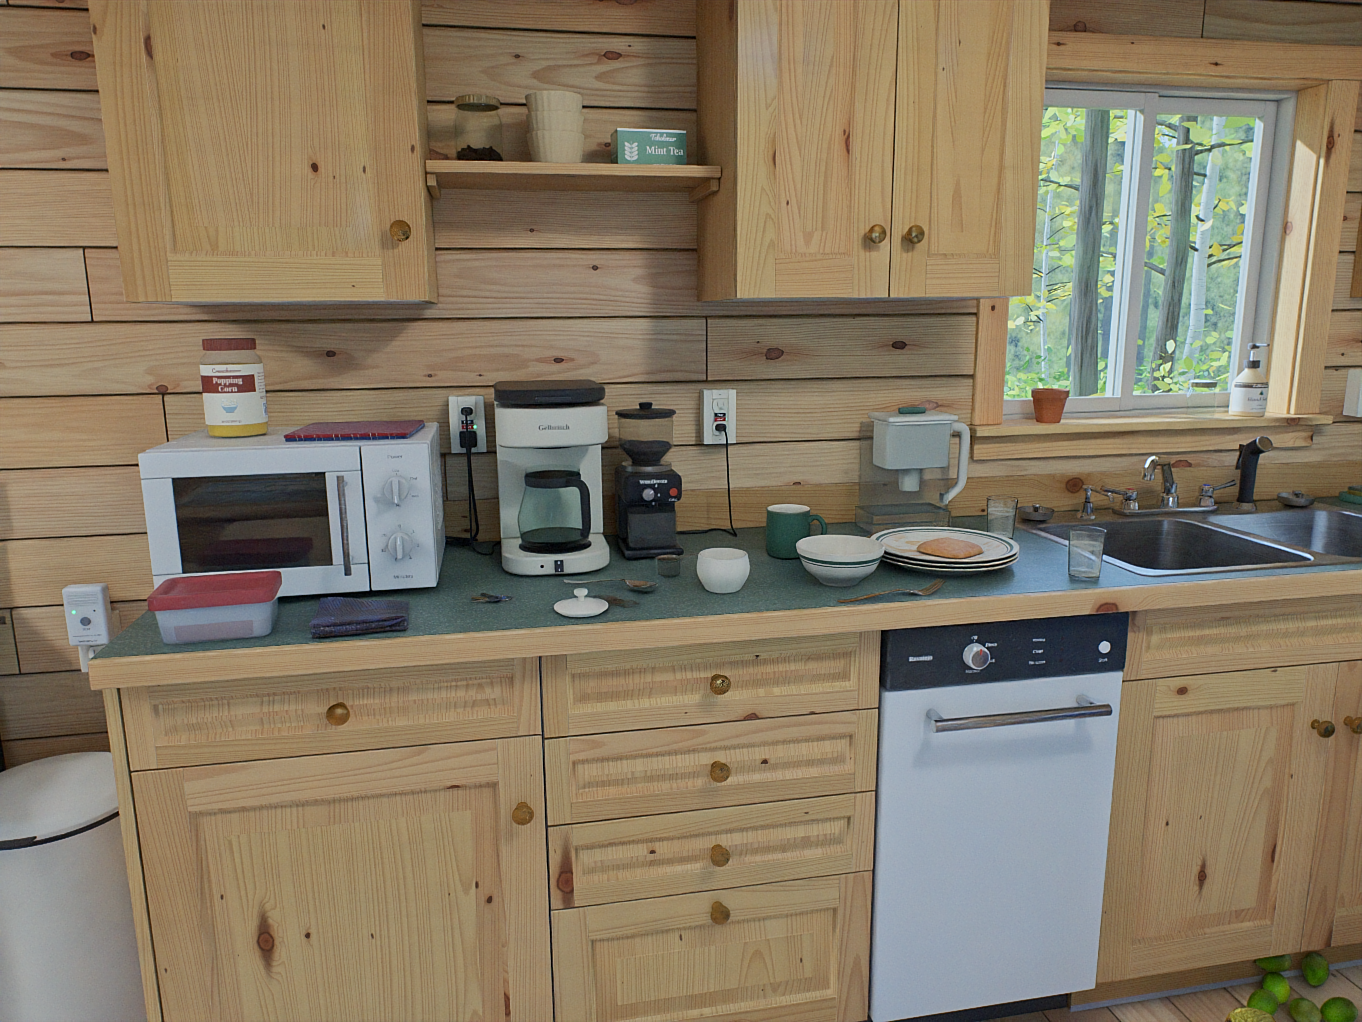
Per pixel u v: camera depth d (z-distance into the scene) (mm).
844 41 1623
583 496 1658
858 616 1500
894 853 1631
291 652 1340
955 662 1578
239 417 1618
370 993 1508
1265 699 1736
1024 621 1589
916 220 1702
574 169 1669
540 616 1469
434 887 1494
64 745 1902
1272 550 1867
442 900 1501
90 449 1807
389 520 1549
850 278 1699
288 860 1440
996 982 1727
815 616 1486
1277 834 1813
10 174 1696
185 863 1409
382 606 1470
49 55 1672
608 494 2000
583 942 1562
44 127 1692
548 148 1705
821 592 1581
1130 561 2119
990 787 1643
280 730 1402
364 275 1541
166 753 1373
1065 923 1731
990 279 1750
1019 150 1713
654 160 1784
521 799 1493
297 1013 1491
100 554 1847
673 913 1585
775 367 2035
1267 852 1813
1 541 1812
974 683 1602
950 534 1846
